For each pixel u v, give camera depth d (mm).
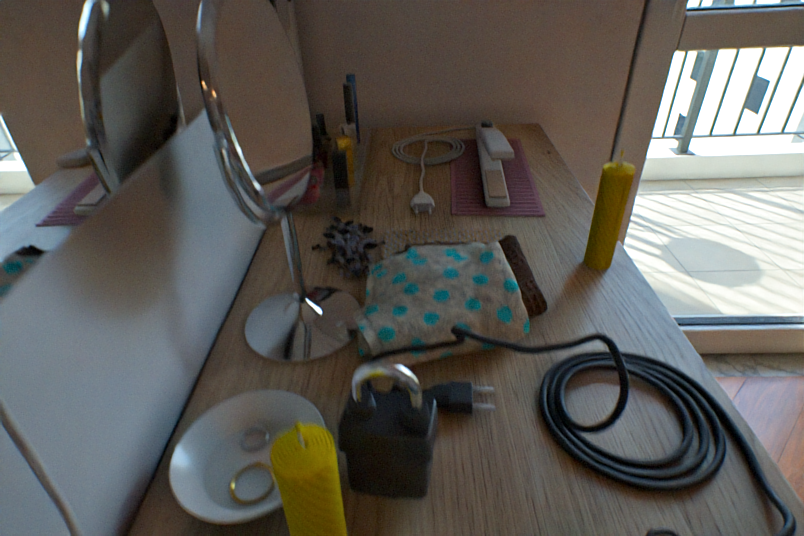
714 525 347
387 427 326
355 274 584
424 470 338
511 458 390
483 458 391
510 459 390
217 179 533
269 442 402
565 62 991
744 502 361
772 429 1319
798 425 1329
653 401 434
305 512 265
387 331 462
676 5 971
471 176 812
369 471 347
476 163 860
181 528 353
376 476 349
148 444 387
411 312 478
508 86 1014
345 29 955
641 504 360
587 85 1015
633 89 1099
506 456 392
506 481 375
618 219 560
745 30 1041
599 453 388
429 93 1020
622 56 987
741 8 1038
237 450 397
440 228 684
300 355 478
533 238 657
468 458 391
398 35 961
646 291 560
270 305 537
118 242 352
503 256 522
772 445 1281
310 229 689
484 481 375
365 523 351
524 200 742
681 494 366
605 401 435
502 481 375
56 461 290
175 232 435
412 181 811
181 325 443
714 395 439
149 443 388
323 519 274
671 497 364
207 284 500
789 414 1357
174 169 437
